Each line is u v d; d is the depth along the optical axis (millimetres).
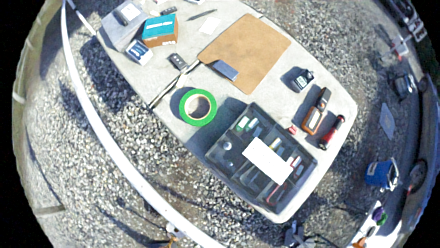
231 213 1132
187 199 1129
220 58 545
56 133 1076
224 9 598
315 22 1591
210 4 599
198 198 1140
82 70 1242
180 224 217
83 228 909
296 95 546
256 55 559
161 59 532
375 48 1688
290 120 527
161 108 500
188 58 540
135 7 506
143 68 521
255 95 533
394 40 1812
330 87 568
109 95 1235
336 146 525
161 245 995
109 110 1204
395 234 1059
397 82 1427
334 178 1242
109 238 947
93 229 934
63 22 275
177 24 541
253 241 1091
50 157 1001
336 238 1127
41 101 1091
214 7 597
